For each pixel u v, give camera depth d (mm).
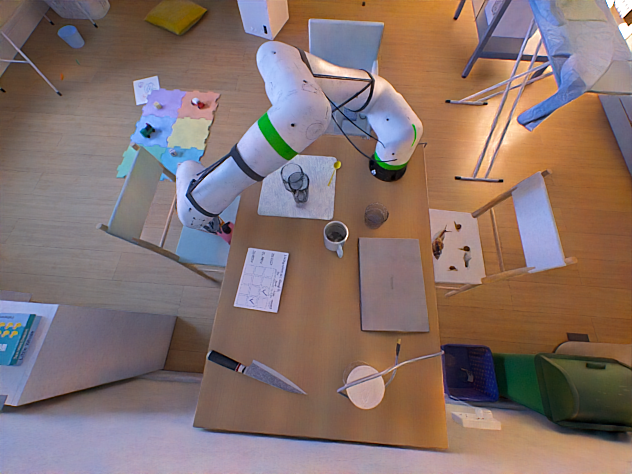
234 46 2368
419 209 969
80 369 933
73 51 2331
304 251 909
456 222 1267
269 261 888
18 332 772
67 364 883
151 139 1979
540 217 911
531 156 1958
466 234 1245
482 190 1851
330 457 638
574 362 1038
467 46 2389
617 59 1107
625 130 1962
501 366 1310
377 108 843
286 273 881
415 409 744
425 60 2319
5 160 1915
